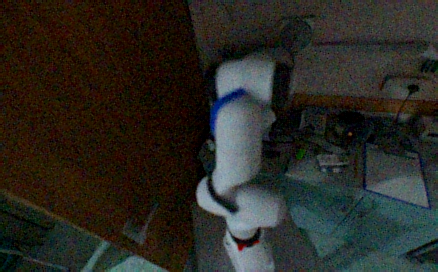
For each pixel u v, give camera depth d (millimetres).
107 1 573
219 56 1199
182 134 1105
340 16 850
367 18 823
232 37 1085
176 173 1070
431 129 913
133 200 748
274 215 460
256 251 647
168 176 989
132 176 732
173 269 1123
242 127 375
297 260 681
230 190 481
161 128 896
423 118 964
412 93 942
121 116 658
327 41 936
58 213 484
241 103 378
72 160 508
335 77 1046
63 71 471
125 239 721
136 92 719
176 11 946
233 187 500
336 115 1179
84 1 507
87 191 556
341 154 962
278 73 384
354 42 901
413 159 903
